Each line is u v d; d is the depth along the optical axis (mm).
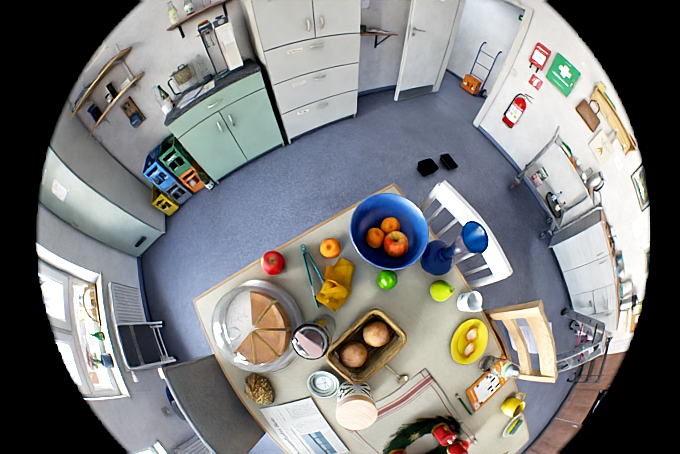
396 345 453
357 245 546
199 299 531
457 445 253
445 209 1465
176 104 821
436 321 509
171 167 1236
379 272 568
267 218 1450
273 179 1581
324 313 528
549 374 229
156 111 815
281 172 1606
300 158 1658
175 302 1185
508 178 1618
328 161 1638
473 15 1080
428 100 2076
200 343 1080
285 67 983
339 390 418
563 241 1055
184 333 1095
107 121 414
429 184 1551
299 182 1562
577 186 862
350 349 446
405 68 1549
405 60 1435
